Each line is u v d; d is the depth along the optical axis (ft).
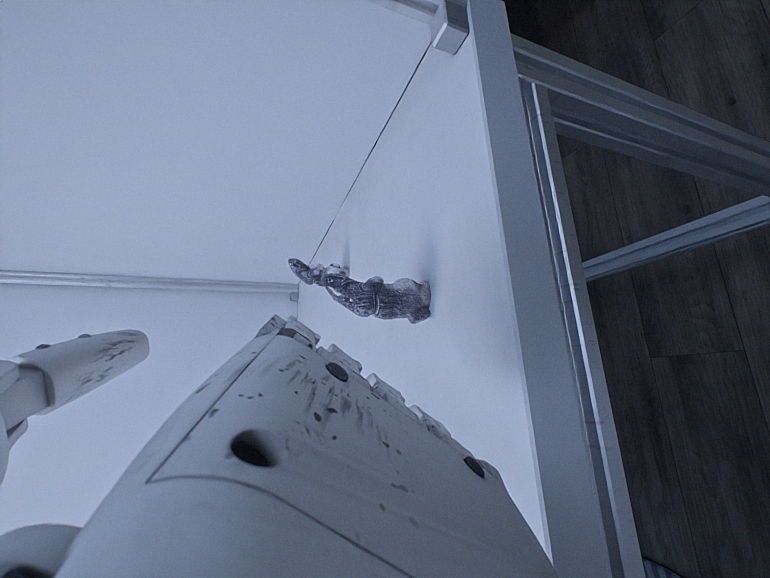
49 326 2.201
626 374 3.012
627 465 2.977
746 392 2.294
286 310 2.799
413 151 0.936
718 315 2.444
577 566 0.501
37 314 2.192
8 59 0.838
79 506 2.056
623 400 3.028
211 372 2.488
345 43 0.854
